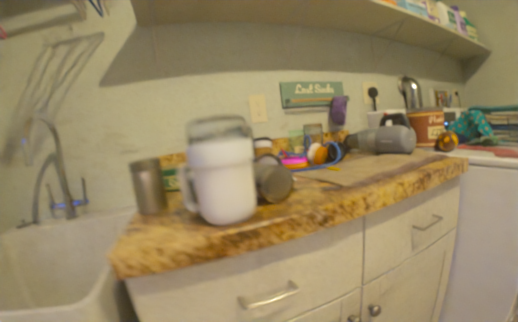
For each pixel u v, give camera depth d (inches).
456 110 43.32
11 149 23.90
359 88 43.61
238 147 12.58
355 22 37.27
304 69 39.07
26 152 17.28
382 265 18.70
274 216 14.07
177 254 11.63
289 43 37.69
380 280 18.95
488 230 20.14
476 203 21.63
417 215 19.85
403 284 20.90
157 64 30.52
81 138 28.07
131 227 14.45
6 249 19.74
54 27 24.41
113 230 25.76
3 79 22.27
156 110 31.63
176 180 25.08
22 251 21.09
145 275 11.09
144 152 31.58
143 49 29.93
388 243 18.63
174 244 11.54
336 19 36.04
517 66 42.15
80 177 28.44
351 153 37.95
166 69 31.48
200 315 13.33
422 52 50.73
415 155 26.59
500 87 48.55
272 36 36.53
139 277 11.87
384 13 33.10
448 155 24.96
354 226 16.88
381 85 45.74
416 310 23.01
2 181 23.57
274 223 13.41
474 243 21.94
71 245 23.74
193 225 14.02
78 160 28.16
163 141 32.41
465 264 23.09
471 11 50.01
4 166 23.59
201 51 32.94
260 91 36.75
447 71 55.75
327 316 17.08
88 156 28.68
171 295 12.60
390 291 20.17
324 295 16.63
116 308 12.51
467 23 46.64
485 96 53.88
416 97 44.97
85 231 24.46
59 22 24.59
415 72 49.86
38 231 22.08
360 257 17.52
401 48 47.59
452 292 24.77
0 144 23.09
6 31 21.34
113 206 30.52
